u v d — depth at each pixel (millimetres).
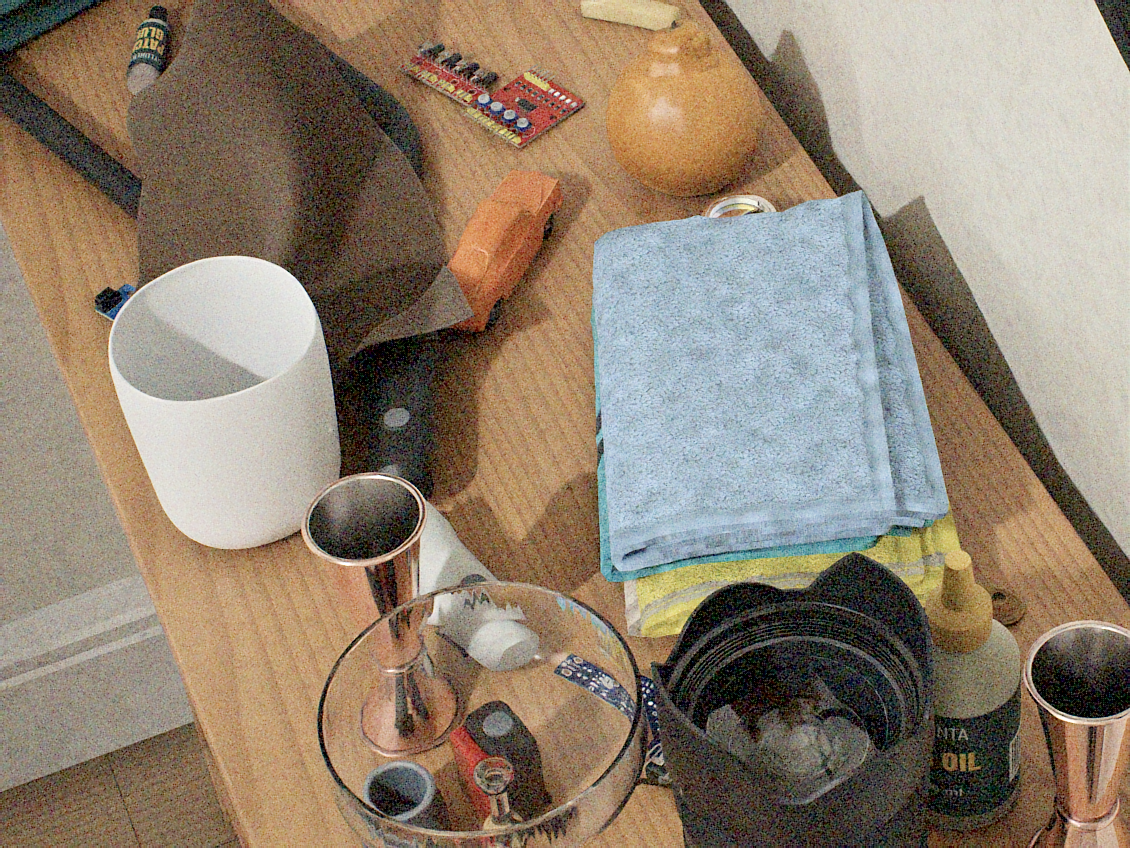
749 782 958
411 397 1249
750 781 958
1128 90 1074
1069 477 1268
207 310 1234
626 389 1209
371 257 1350
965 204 1276
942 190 1297
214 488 1195
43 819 2097
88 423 1294
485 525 1239
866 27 1319
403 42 1467
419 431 1238
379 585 1091
